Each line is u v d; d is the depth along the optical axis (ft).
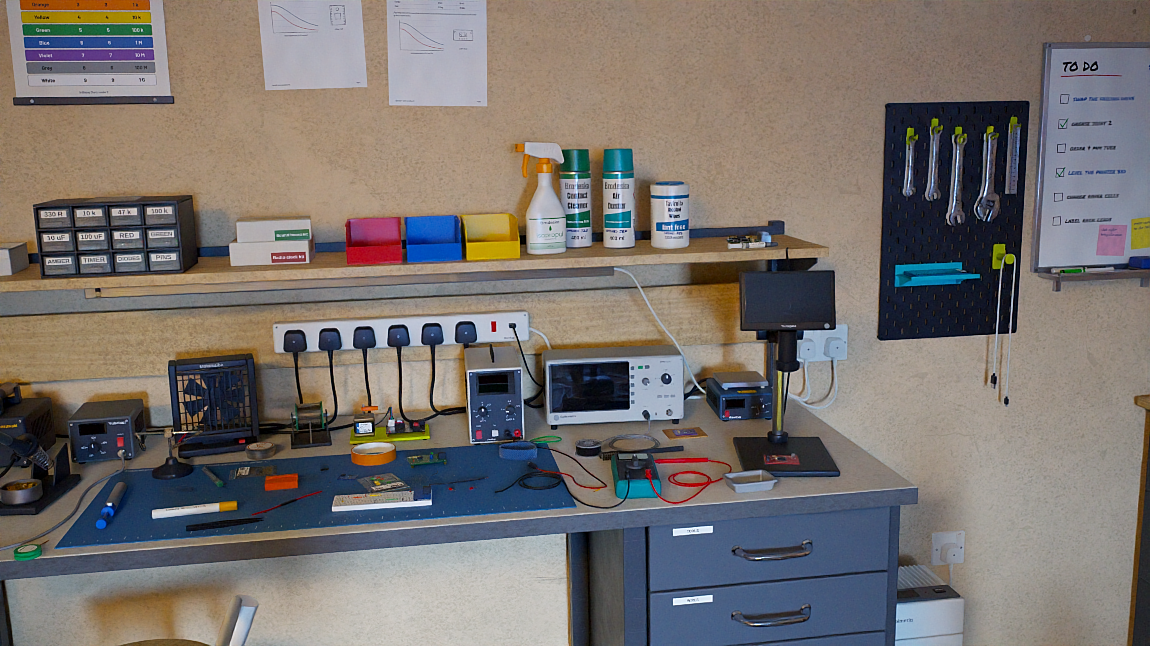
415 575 8.112
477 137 7.602
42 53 7.017
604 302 7.842
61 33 7.014
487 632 8.295
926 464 8.678
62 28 7.010
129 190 7.273
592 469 6.448
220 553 5.430
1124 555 9.157
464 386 7.913
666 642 6.059
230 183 7.375
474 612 8.247
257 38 7.236
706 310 7.986
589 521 5.737
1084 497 8.986
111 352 7.317
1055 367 8.718
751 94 7.882
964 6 8.037
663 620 6.031
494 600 8.257
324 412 7.771
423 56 7.437
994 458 8.774
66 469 6.340
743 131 7.922
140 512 5.859
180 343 7.384
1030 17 8.140
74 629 7.748
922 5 7.980
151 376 7.519
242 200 7.409
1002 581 8.998
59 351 7.259
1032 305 8.581
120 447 6.738
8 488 5.911
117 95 7.140
